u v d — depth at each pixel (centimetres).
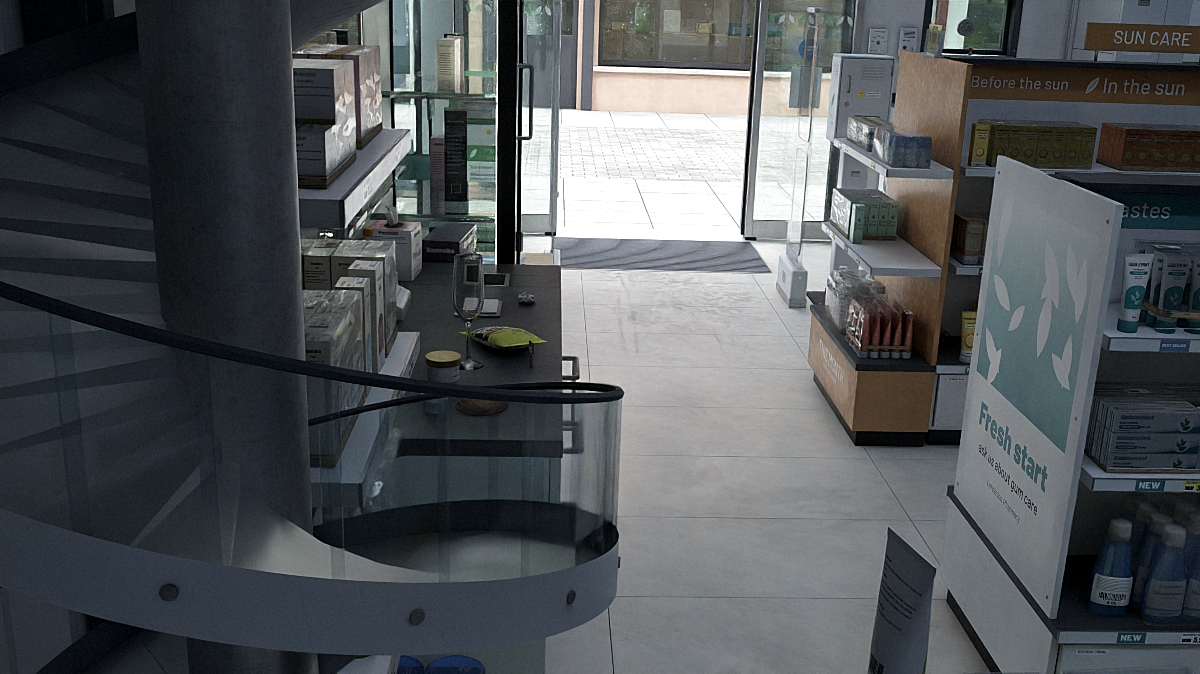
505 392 56.6
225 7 63.2
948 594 326.0
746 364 523.7
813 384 500.8
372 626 54.8
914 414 429.9
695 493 390.7
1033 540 265.1
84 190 71.6
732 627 310.6
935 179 423.5
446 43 295.7
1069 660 254.1
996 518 287.2
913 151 404.6
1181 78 435.1
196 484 65.3
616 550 73.5
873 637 102.6
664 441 433.5
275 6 65.4
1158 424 245.4
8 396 61.5
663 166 1064.7
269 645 52.8
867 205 452.6
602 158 1100.1
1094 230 238.5
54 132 76.3
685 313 600.0
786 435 443.4
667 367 515.9
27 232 70.1
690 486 395.9
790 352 542.9
